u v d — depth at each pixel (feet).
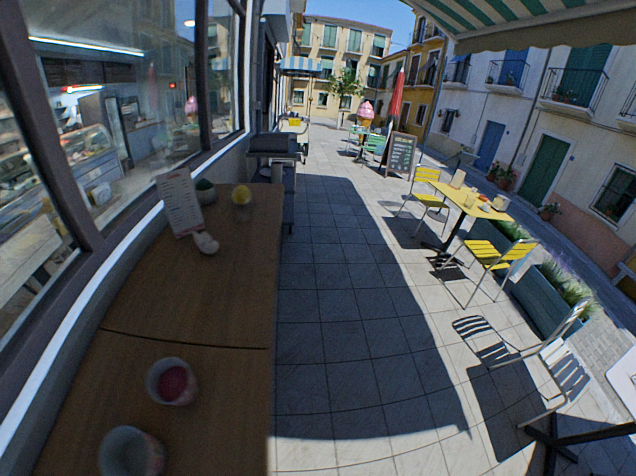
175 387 0.835
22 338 0.548
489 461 2.071
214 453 0.672
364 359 3.993
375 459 2.432
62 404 0.565
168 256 1.697
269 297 1.499
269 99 9.364
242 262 1.753
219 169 3.822
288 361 3.833
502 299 5.506
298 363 3.822
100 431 0.553
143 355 0.981
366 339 4.377
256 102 5.924
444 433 2.690
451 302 5.353
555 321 3.848
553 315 3.951
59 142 0.765
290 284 5.464
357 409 3.168
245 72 5.242
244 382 1.000
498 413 2.808
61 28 4.053
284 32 6.202
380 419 3.010
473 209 4.954
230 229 2.115
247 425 0.819
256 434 0.789
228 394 0.931
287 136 6.098
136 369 0.900
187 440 0.688
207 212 2.348
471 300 5.439
